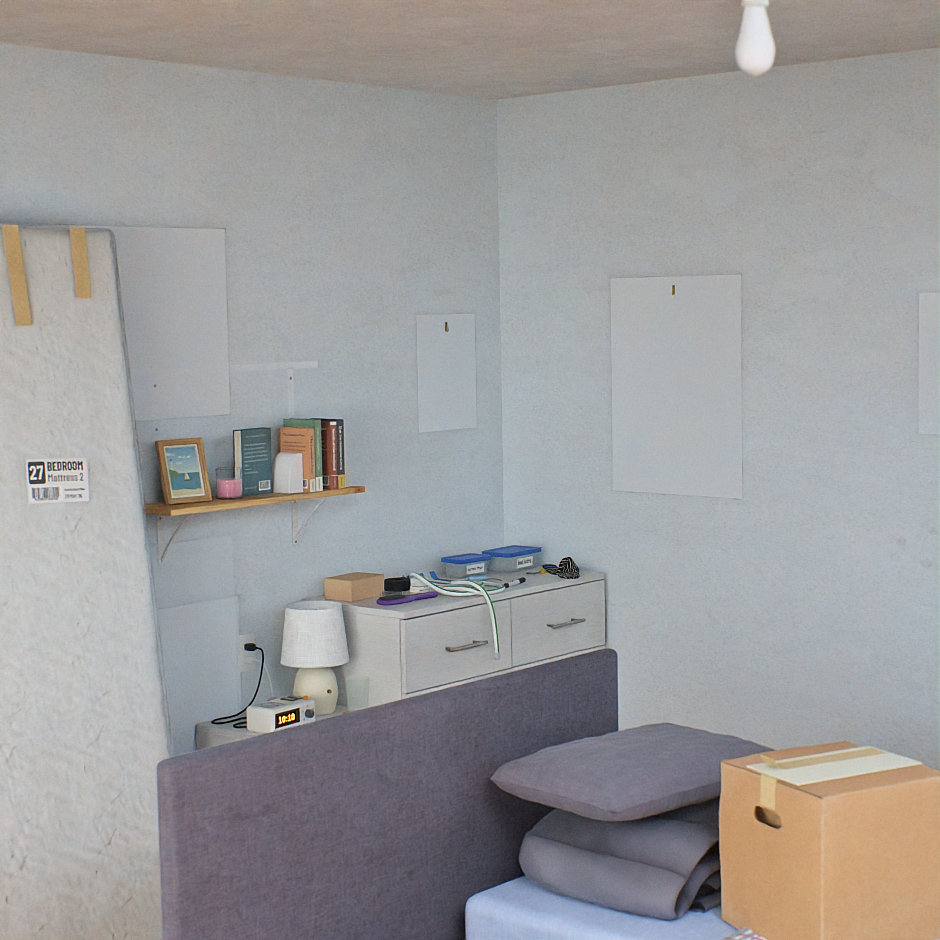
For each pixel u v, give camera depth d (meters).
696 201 5.880
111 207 5.168
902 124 5.379
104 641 4.817
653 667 6.141
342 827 3.899
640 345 6.071
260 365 5.619
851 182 5.505
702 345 5.907
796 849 3.649
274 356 5.662
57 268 4.801
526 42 5.033
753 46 2.703
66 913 4.662
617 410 6.155
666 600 6.084
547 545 6.406
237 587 5.590
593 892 4.003
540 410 6.379
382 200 5.991
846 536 5.612
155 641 4.953
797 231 5.642
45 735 4.657
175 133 5.329
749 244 5.761
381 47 5.078
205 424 5.465
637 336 6.077
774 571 5.795
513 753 4.322
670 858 3.946
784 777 3.702
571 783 3.994
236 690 5.604
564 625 5.996
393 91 6.007
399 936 4.050
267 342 5.638
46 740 4.658
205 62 5.317
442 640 5.611
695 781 4.055
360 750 3.930
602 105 6.098
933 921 3.734
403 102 6.045
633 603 6.176
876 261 5.471
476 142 6.329
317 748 3.832
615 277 6.118
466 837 4.207
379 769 3.977
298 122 5.694
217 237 5.466
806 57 5.448
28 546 4.665
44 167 4.992
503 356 6.472
